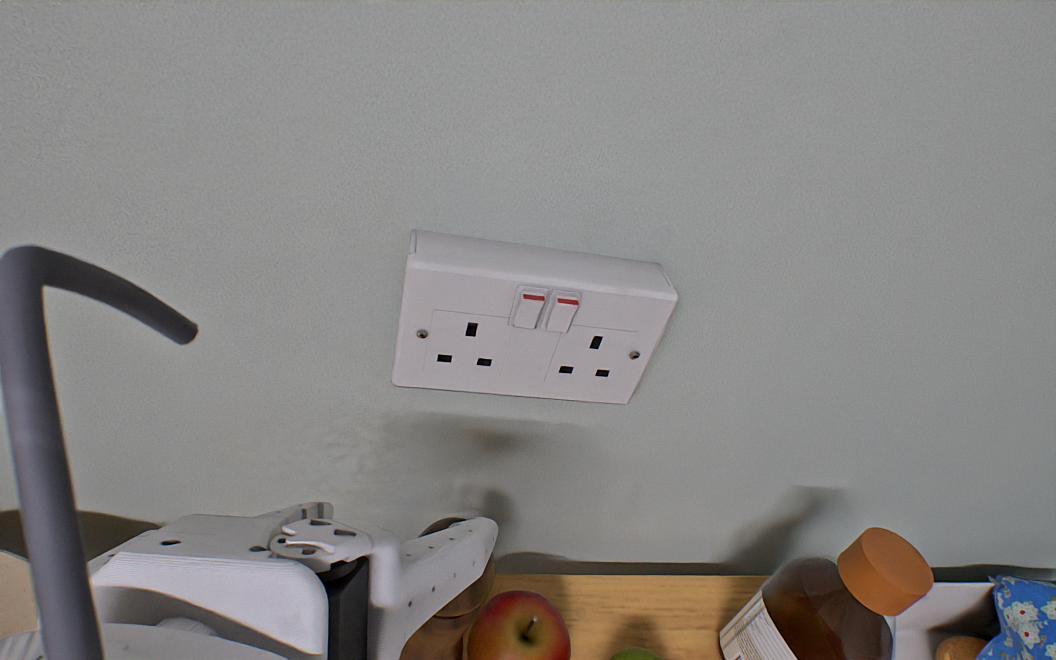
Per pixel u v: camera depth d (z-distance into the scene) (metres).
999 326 0.399
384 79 0.256
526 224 0.309
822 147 0.299
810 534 0.553
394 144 0.274
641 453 0.444
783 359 0.396
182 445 0.385
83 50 0.236
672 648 0.464
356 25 0.241
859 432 0.459
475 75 0.259
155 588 0.120
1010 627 0.570
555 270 0.301
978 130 0.302
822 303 0.367
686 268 0.338
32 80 0.240
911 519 0.557
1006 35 0.273
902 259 0.352
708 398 0.412
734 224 0.323
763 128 0.289
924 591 0.336
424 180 0.287
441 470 0.431
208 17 0.233
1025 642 0.574
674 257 0.333
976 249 0.353
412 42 0.247
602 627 0.466
